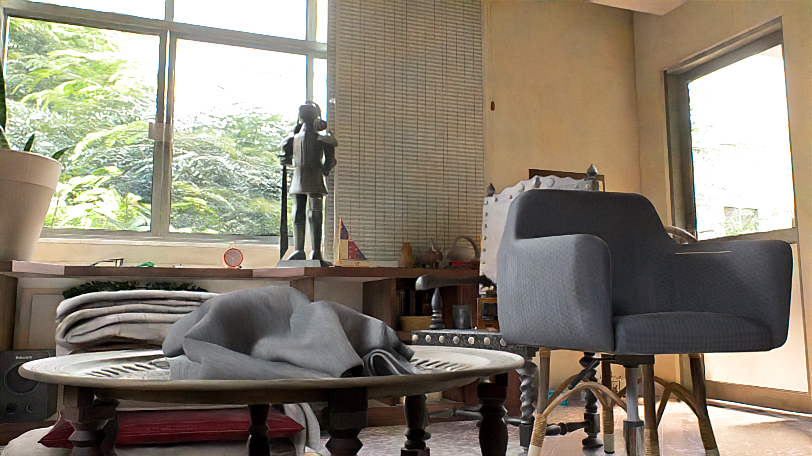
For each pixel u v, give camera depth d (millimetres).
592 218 1865
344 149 3651
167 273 3107
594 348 1419
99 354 862
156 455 1702
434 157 3840
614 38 4599
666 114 4373
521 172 4203
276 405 2095
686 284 1762
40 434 1949
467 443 2767
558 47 4421
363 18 3785
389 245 3677
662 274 1852
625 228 1888
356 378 532
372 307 3555
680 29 4245
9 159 2648
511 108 4234
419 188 3783
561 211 1845
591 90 4475
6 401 2750
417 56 3879
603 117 4484
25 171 2694
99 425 593
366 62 3760
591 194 1894
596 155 4426
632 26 4669
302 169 3375
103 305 1873
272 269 3188
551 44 4404
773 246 1515
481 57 4033
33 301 3119
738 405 3834
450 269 3423
